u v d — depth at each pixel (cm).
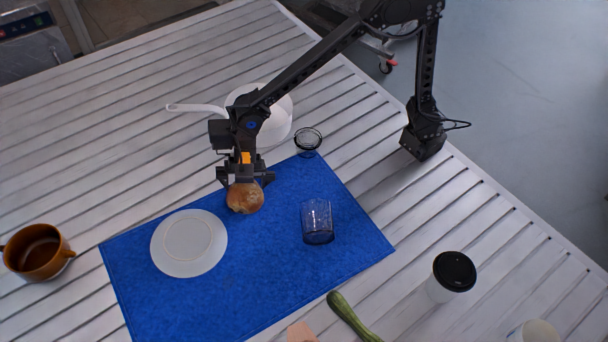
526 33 313.1
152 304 96.4
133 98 135.2
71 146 122.9
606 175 237.0
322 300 98.9
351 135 129.3
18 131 125.5
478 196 117.7
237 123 97.4
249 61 147.9
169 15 310.2
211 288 99.1
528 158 242.2
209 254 102.1
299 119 132.4
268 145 124.6
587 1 341.7
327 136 129.8
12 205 110.7
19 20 168.6
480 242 109.3
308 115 133.6
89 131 126.5
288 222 110.2
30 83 137.5
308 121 132.1
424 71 100.5
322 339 93.6
